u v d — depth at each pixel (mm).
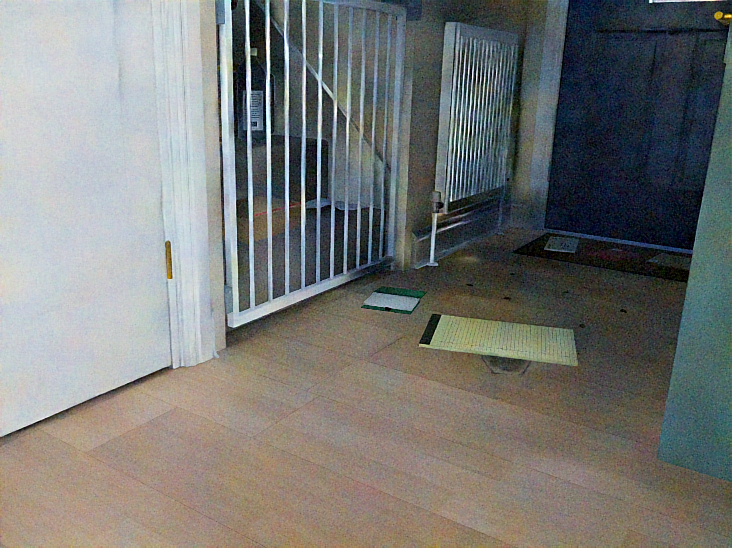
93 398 1244
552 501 982
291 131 2231
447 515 943
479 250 2427
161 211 1275
